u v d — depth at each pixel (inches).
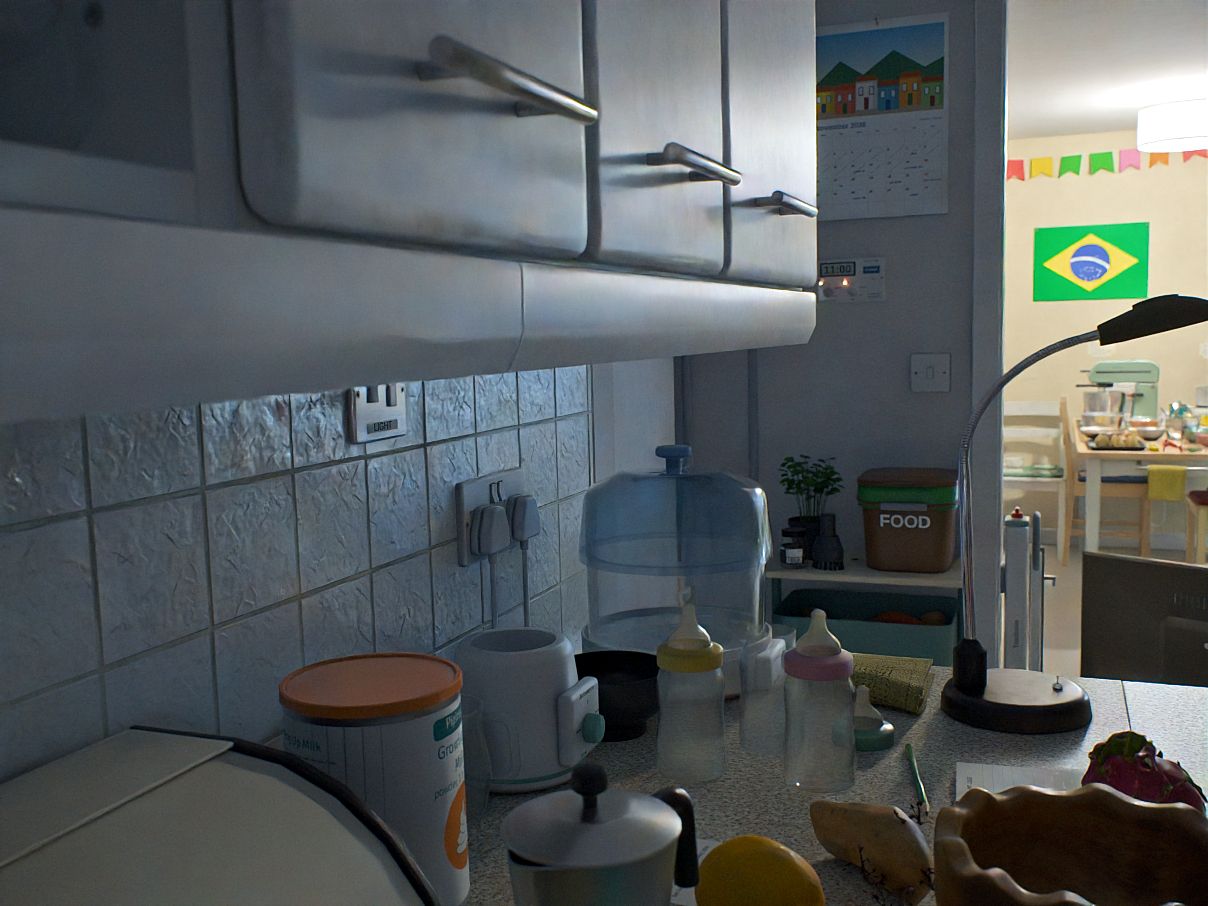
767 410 105.71
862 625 93.19
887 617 99.24
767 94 42.61
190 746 27.21
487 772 39.88
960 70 96.60
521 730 39.66
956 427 99.87
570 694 40.12
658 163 30.11
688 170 33.65
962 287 98.43
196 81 15.54
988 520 99.23
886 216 99.73
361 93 17.82
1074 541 263.52
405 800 30.54
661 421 83.32
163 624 30.63
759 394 105.81
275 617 35.08
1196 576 128.13
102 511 28.67
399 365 19.72
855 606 103.85
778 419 105.43
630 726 44.99
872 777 40.95
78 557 27.94
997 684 47.69
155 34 15.56
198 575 31.86
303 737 30.52
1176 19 157.58
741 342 41.29
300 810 25.57
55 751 27.38
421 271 19.89
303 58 16.44
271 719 34.97
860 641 93.40
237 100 16.16
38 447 26.78
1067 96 210.29
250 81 16.04
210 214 15.84
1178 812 27.25
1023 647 100.64
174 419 30.92
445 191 20.31
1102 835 28.51
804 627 94.95
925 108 97.70
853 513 103.90
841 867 34.22
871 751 43.42
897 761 42.38
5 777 26.08
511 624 50.43
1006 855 28.66
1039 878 28.73
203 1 15.64
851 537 104.20
